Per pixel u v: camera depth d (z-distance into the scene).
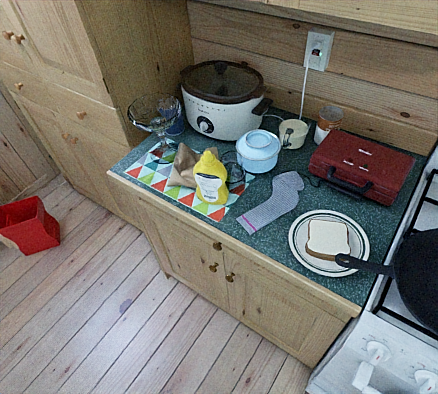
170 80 1.288
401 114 1.010
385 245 0.853
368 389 0.777
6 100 1.915
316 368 1.313
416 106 0.968
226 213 0.957
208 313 1.687
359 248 0.837
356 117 1.085
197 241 1.155
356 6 0.595
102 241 2.019
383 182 0.871
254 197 0.987
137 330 1.660
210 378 1.498
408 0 0.544
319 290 0.792
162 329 1.654
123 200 1.749
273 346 1.564
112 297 1.783
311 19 0.972
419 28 0.562
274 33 1.071
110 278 1.856
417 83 0.923
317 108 1.149
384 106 1.024
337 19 0.930
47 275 1.899
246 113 1.054
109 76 1.041
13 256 2.000
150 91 1.221
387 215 0.911
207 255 1.215
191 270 1.443
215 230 0.922
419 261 0.776
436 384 0.679
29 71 1.318
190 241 1.196
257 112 1.042
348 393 1.056
